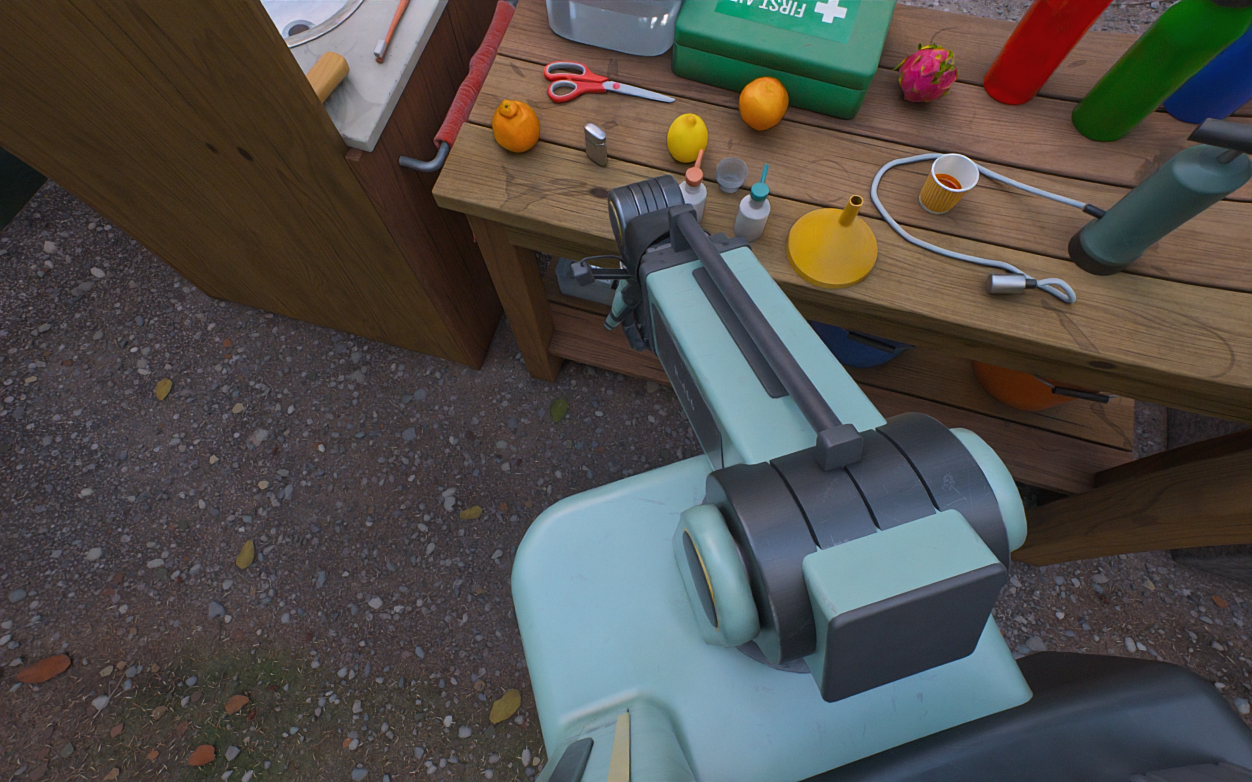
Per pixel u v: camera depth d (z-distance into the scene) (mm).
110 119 1104
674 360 527
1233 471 1039
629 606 520
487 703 1493
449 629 1547
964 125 1055
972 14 2213
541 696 502
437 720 1480
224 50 854
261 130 996
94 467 1690
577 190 1018
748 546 360
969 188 937
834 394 432
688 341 488
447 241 1365
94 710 1505
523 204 1009
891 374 1548
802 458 392
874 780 472
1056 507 1411
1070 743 481
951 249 976
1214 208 995
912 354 1566
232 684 1512
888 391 1533
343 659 1527
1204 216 990
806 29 1005
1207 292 948
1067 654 601
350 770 1452
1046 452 1482
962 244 979
